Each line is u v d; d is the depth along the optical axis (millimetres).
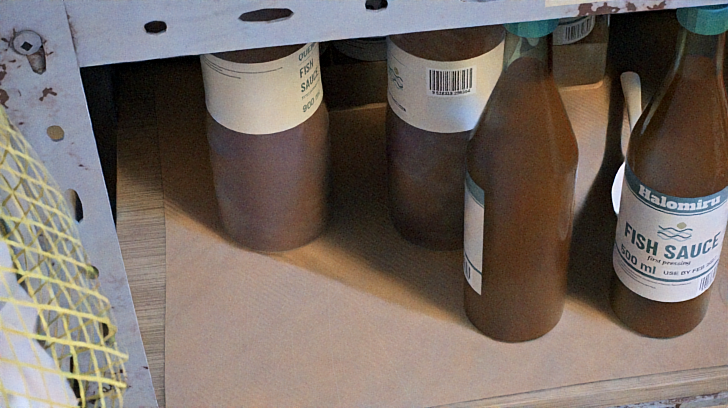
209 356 907
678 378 884
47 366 322
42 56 637
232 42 645
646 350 900
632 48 1110
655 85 1078
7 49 628
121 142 1053
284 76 862
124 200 1010
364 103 1064
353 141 1044
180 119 1067
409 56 851
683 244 837
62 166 683
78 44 635
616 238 882
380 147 1039
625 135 1040
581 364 894
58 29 624
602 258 956
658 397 891
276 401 881
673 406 894
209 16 633
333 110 1066
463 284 944
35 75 641
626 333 910
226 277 955
